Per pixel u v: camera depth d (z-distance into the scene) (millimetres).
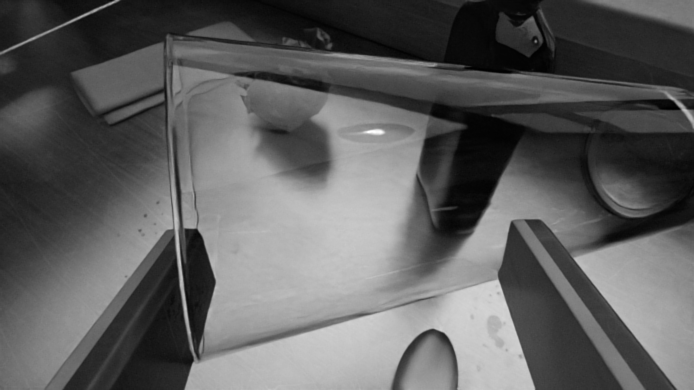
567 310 73
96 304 301
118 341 70
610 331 67
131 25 557
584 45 409
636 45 354
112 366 66
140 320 75
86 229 343
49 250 329
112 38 534
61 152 399
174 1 604
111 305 78
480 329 296
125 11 581
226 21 570
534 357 88
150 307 79
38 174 380
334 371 274
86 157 396
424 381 270
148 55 490
